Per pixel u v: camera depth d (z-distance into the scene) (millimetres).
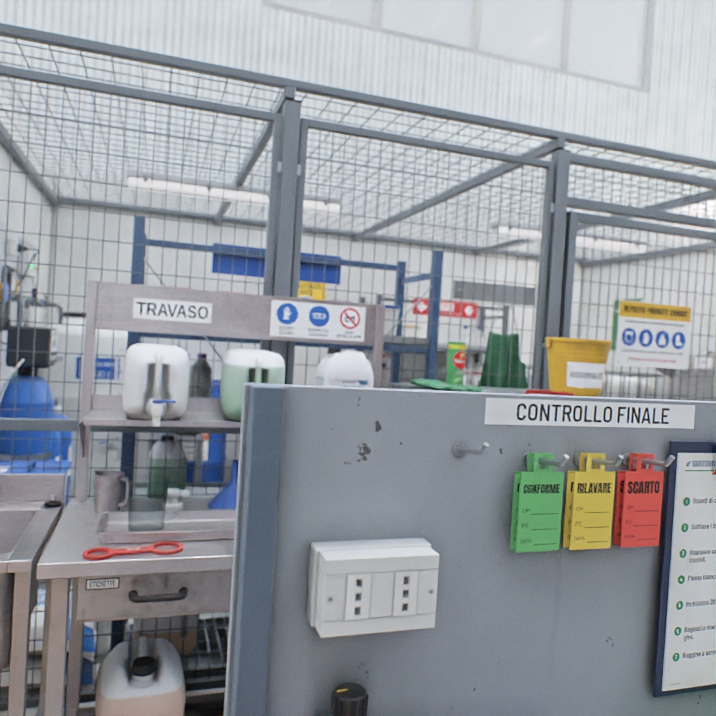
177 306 2183
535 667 742
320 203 3933
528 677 740
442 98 5790
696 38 6669
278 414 605
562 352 2138
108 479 1983
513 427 721
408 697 692
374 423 668
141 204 5014
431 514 693
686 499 785
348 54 5494
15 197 3594
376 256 5643
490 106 5944
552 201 2748
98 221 4921
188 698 2212
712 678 807
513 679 734
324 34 5422
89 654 2479
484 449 643
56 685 1601
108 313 2115
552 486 704
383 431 672
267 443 603
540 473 699
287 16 5325
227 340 2410
